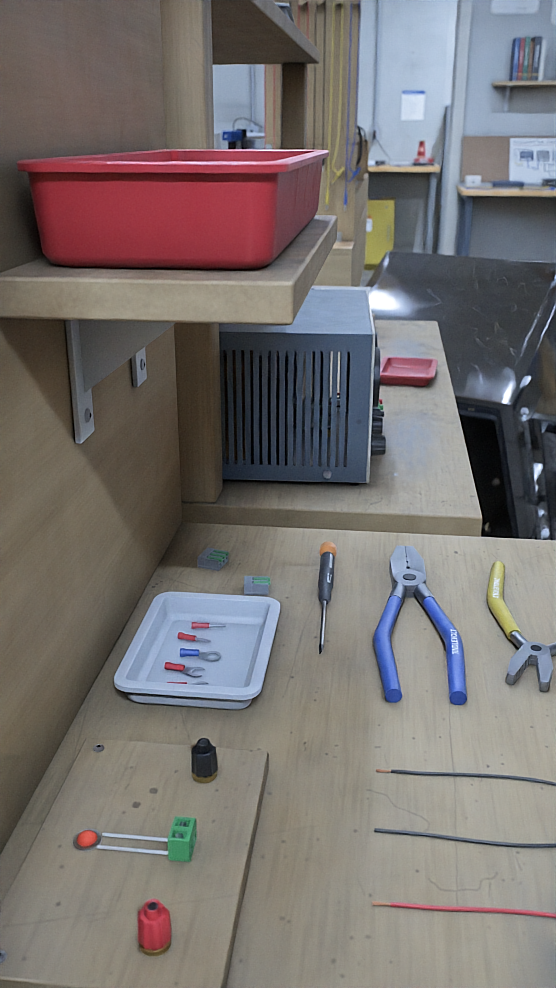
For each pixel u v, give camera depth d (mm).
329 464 904
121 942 366
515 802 459
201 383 786
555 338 2233
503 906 398
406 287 2383
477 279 2322
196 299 374
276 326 835
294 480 863
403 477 892
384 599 659
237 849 413
